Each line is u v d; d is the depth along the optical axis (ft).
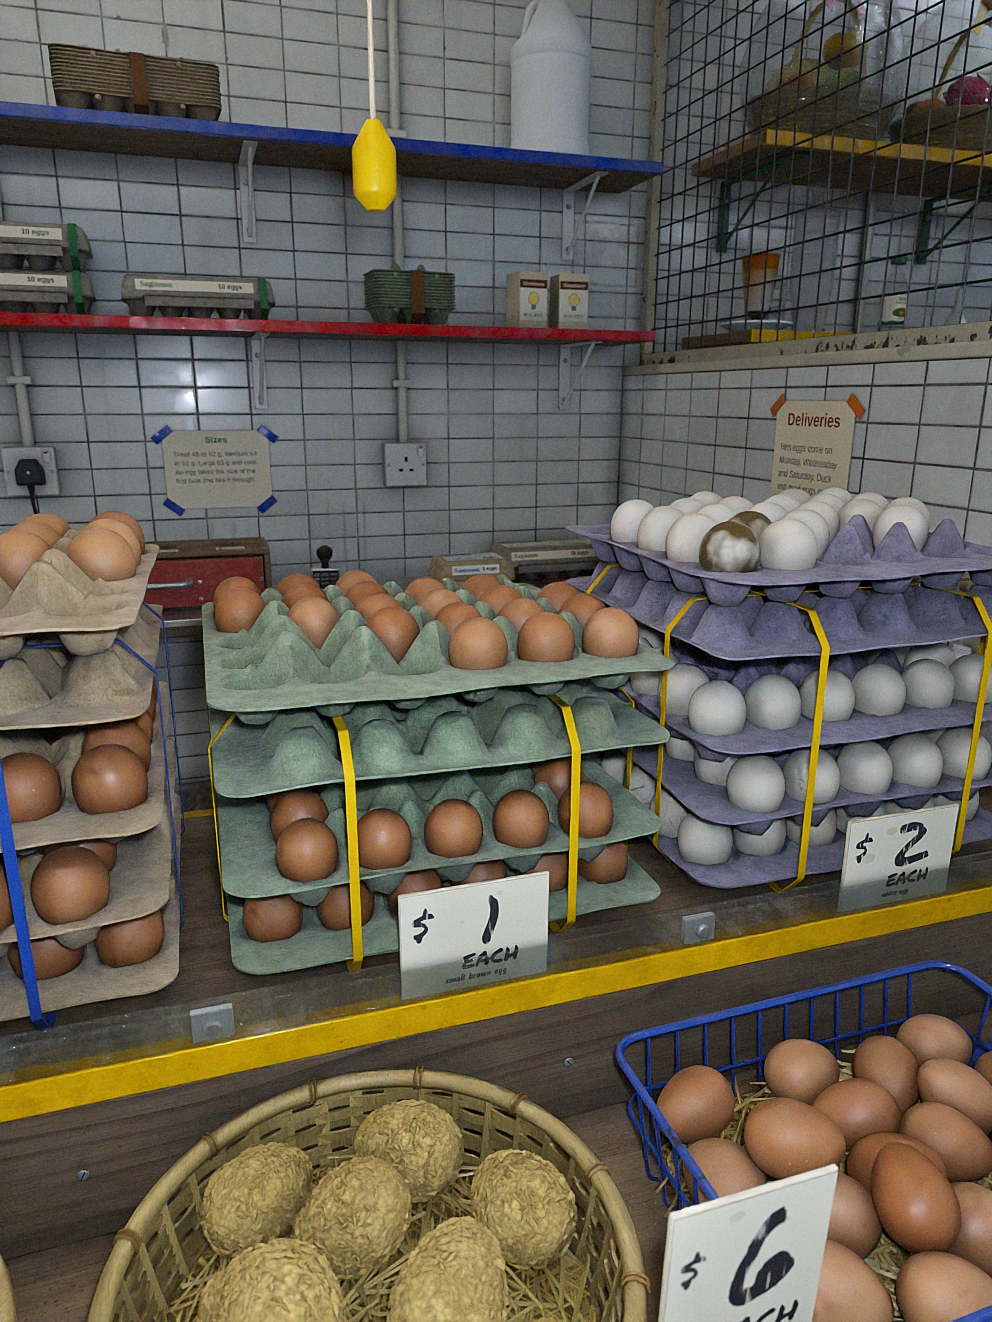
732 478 5.294
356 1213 1.541
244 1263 1.322
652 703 2.402
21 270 4.807
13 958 1.814
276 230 5.563
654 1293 1.688
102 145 5.024
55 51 4.562
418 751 2.036
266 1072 1.814
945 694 2.365
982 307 7.317
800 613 2.364
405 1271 1.339
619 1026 2.073
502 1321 1.320
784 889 2.282
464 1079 1.842
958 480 3.723
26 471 5.318
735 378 5.180
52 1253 1.763
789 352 4.890
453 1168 1.704
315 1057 1.841
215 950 2.063
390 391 6.035
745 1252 1.171
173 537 5.853
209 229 5.449
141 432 5.629
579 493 6.654
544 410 6.402
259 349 5.700
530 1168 1.613
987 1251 1.568
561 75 5.319
